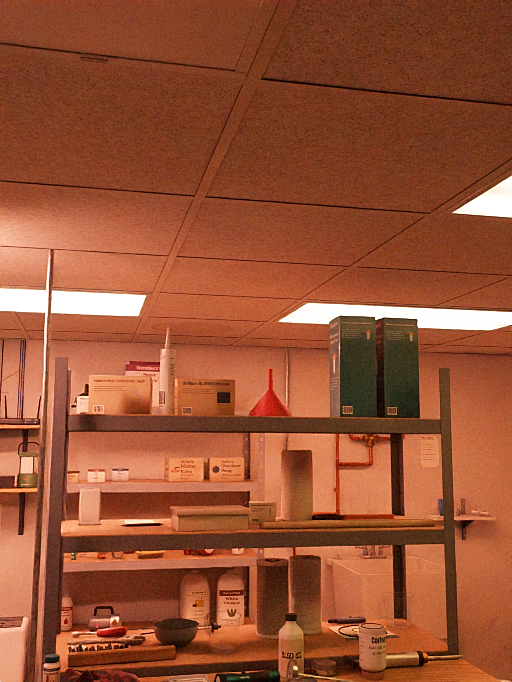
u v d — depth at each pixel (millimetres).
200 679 2164
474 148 1512
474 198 1799
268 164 1604
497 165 1605
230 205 1885
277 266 2540
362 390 2632
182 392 2528
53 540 2212
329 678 2126
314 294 3021
